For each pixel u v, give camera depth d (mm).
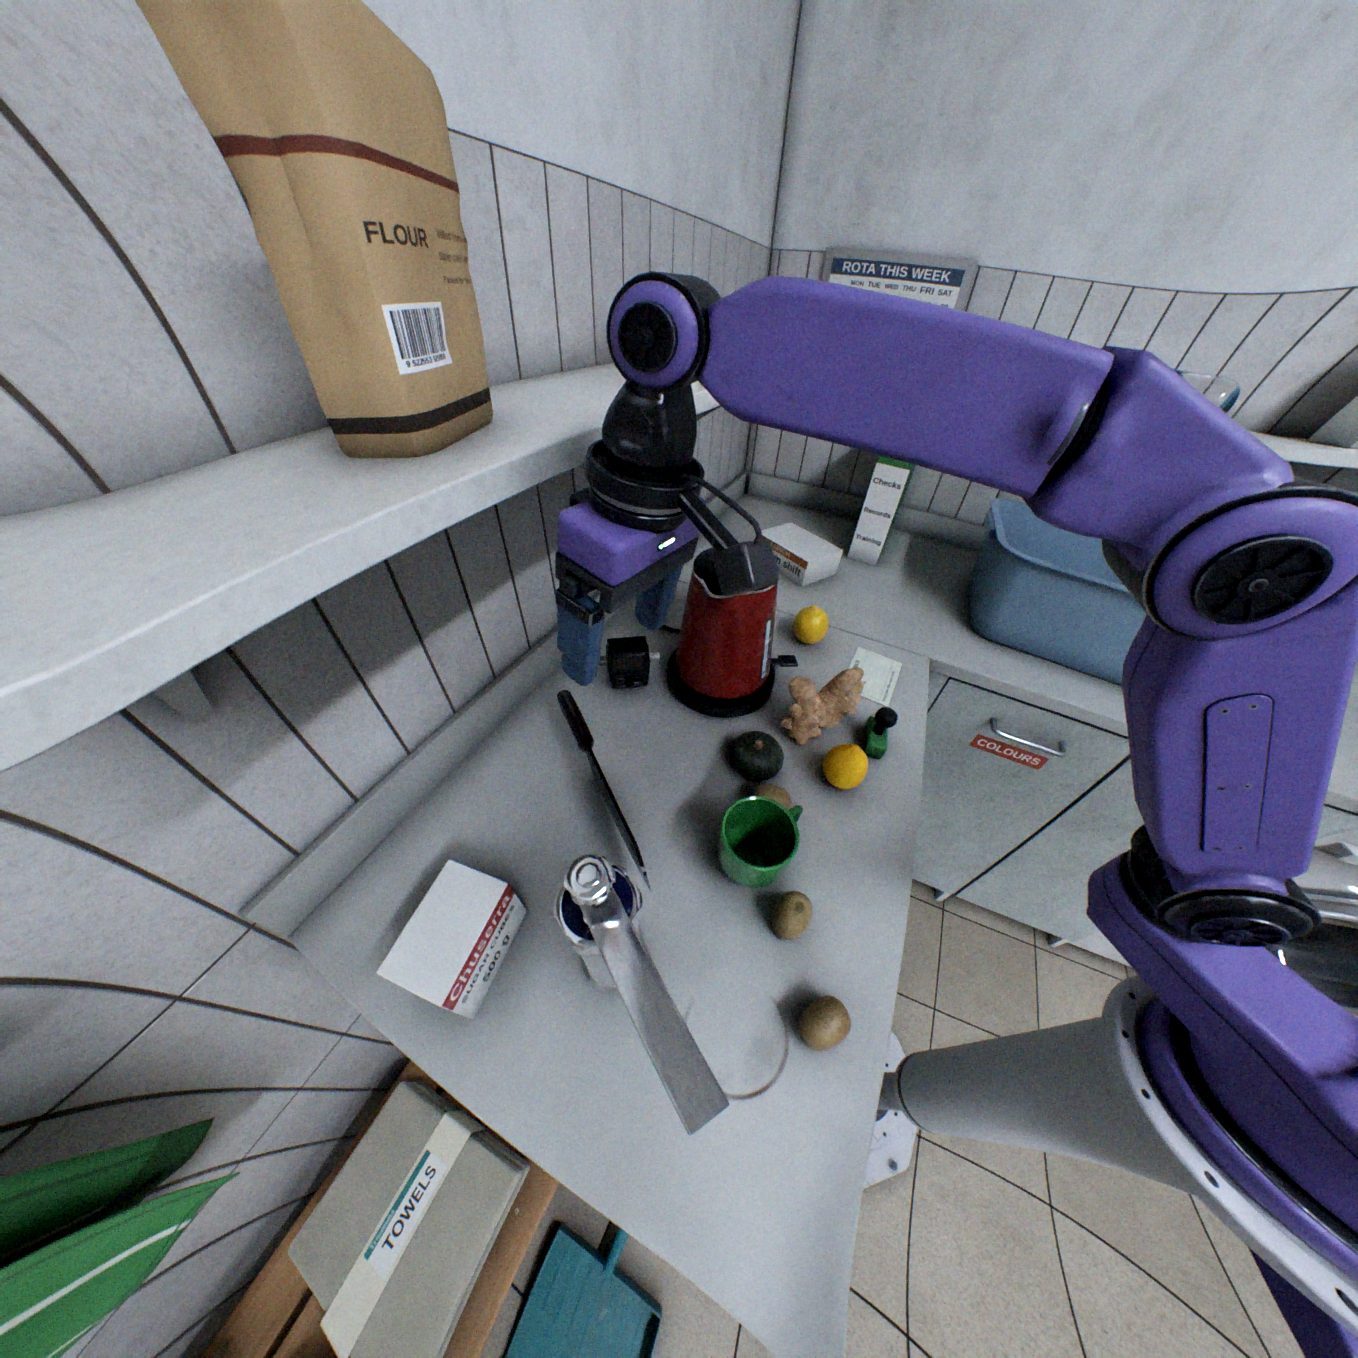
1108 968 1107
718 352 176
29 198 169
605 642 785
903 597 942
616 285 547
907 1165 790
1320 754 169
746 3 546
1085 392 136
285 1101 455
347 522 173
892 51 664
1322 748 167
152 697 260
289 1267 463
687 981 401
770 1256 258
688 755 606
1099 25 577
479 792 548
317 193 153
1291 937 226
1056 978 1097
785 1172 293
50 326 179
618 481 218
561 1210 757
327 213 158
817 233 894
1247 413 727
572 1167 292
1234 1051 239
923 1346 648
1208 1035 250
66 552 153
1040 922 1093
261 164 148
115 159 181
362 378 206
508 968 401
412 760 499
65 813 232
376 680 435
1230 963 254
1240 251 629
